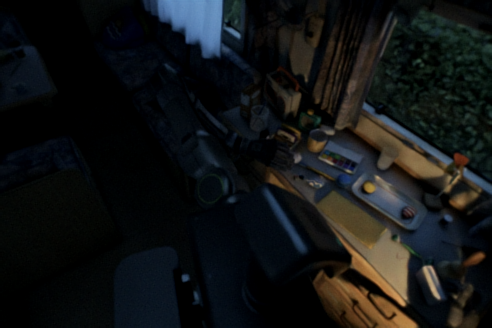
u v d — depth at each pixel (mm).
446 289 860
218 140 724
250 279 369
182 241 1821
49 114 2432
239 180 655
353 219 1042
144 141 2409
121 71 2279
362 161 1251
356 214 1056
